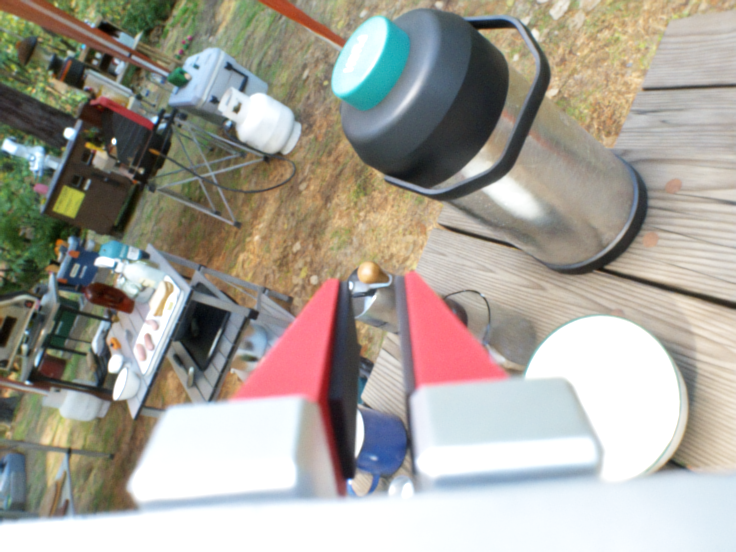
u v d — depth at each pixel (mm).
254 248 3282
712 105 890
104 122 3542
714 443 456
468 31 426
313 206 2863
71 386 4389
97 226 6235
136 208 6385
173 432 57
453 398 57
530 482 51
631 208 560
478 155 450
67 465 3686
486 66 427
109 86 3675
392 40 416
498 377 66
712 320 489
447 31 418
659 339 519
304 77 3608
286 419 57
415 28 433
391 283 650
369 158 463
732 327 475
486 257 730
